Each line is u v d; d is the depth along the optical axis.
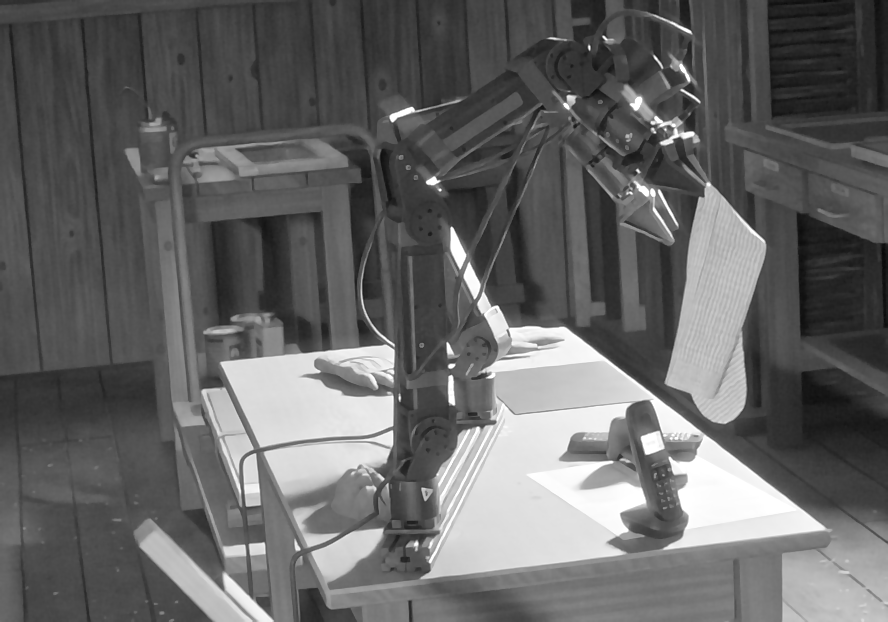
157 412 6.394
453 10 7.457
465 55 7.492
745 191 6.043
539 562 2.623
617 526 2.740
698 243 2.608
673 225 3.110
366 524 2.819
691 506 2.803
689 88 6.502
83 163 7.312
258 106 7.389
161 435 6.375
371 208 7.524
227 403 4.902
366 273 7.561
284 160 5.580
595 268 7.559
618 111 2.645
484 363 3.143
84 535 5.511
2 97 7.222
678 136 2.663
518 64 2.639
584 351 3.721
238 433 4.617
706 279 2.602
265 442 3.258
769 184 5.510
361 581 2.594
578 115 2.673
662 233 3.024
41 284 7.356
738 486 2.877
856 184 4.922
